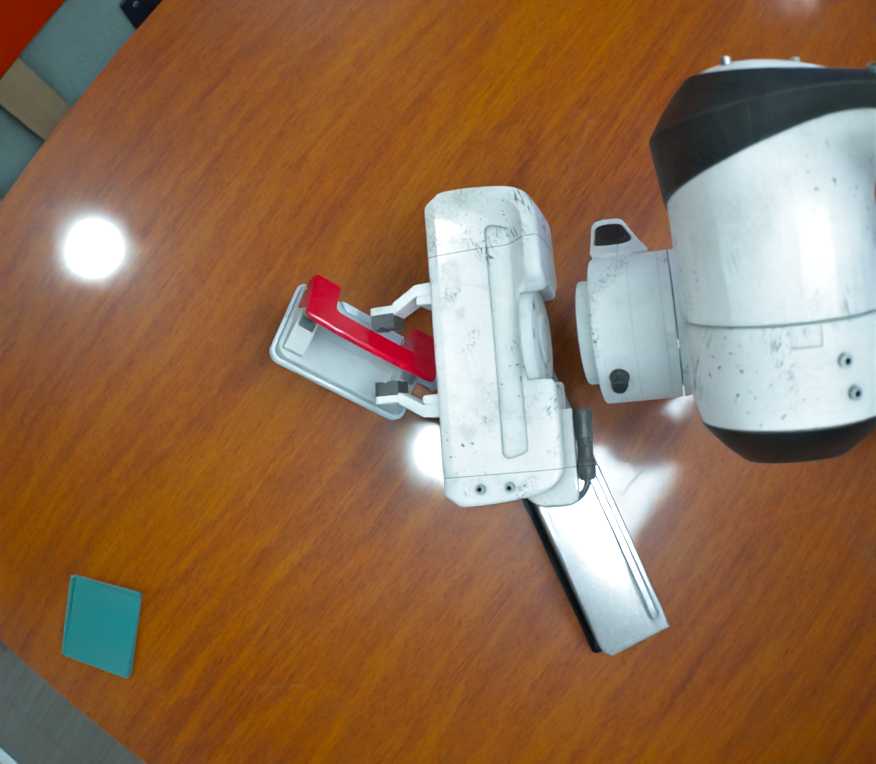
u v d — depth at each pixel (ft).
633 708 1.734
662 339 1.193
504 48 1.941
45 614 1.784
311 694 1.754
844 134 0.742
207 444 1.830
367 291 1.868
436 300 1.435
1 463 1.833
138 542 1.804
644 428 1.816
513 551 1.787
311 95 1.934
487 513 1.799
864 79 0.702
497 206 1.390
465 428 1.389
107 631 1.758
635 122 1.910
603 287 1.243
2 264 1.898
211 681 1.760
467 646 1.762
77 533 1.809
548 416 1.334
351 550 1.795
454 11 1.957
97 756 4.364
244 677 1.761
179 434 1.834
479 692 1.748
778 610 1.754
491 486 1.360
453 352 1.411
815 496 1.786
